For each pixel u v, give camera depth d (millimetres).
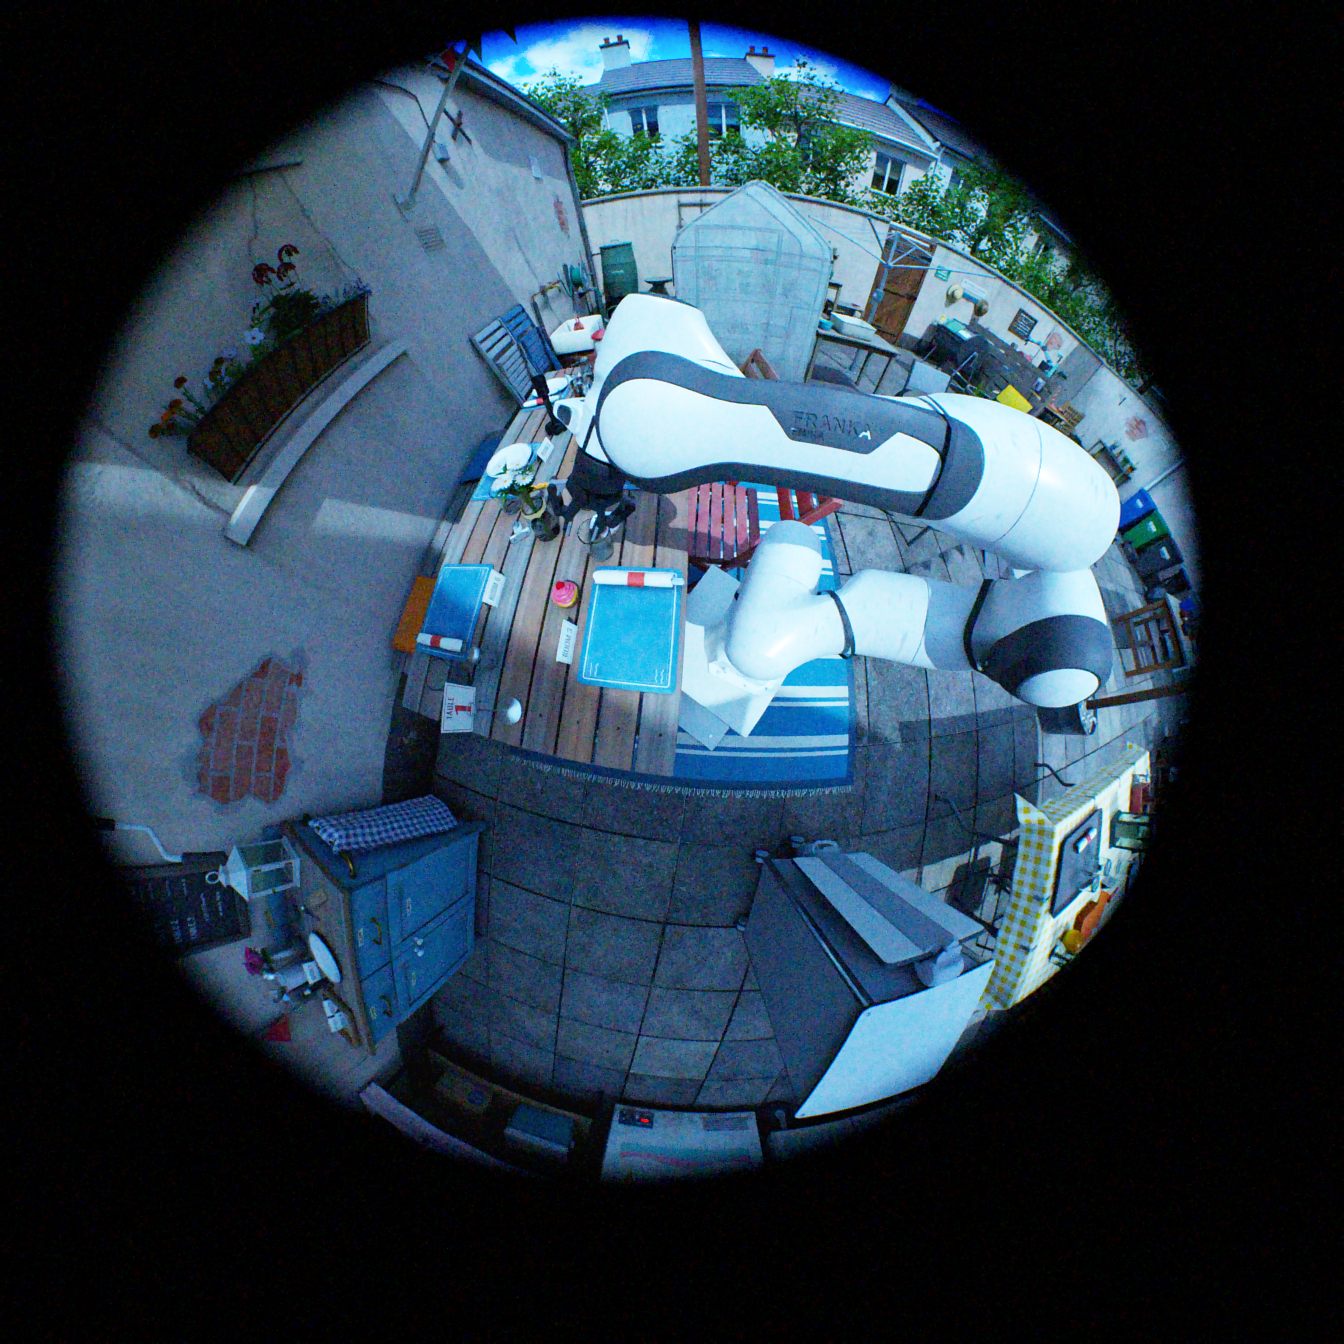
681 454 149
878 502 113
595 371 219
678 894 865
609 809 1076
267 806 370
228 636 359
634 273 2544
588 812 1080
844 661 1139
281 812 411
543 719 566
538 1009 586
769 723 1110
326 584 721
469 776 1206
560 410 289
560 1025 527
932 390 1001
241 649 400
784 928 474
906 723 949
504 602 692
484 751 1251
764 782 1012
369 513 881
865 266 1641
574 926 839
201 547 265
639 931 802
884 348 1316
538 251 1417
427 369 969
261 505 425
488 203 717
